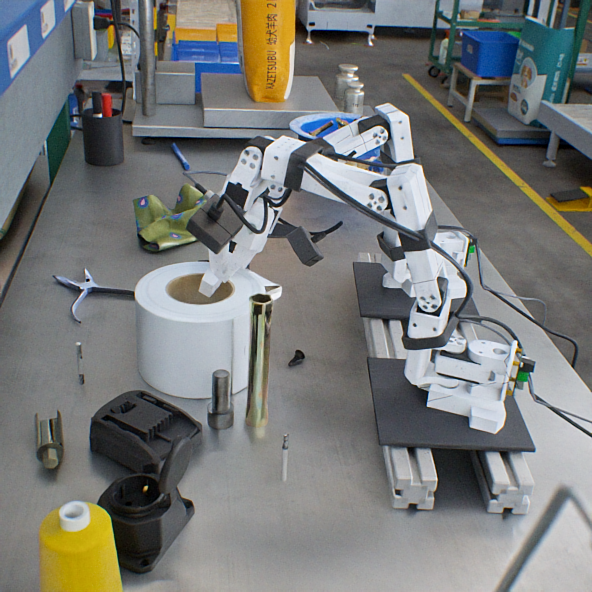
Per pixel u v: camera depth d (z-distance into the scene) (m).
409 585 0.698
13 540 0.719
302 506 0.778
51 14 0.661
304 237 0.950
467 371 0.829
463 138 4.955
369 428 0.894
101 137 1.585
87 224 1.353
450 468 0.841
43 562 0.589
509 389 0.896
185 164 1.626
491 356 0.815
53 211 1.394
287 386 0.958
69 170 1.582
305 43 7.414
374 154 1.570
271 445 0.858
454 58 6.441
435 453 0.861
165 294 0.923
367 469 0.832
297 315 1.114
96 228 1.340
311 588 0.689
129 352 1.005
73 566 0.581
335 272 1.242
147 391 0.933
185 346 0.891
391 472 0.805
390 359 0.938
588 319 2.945
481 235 3.597
